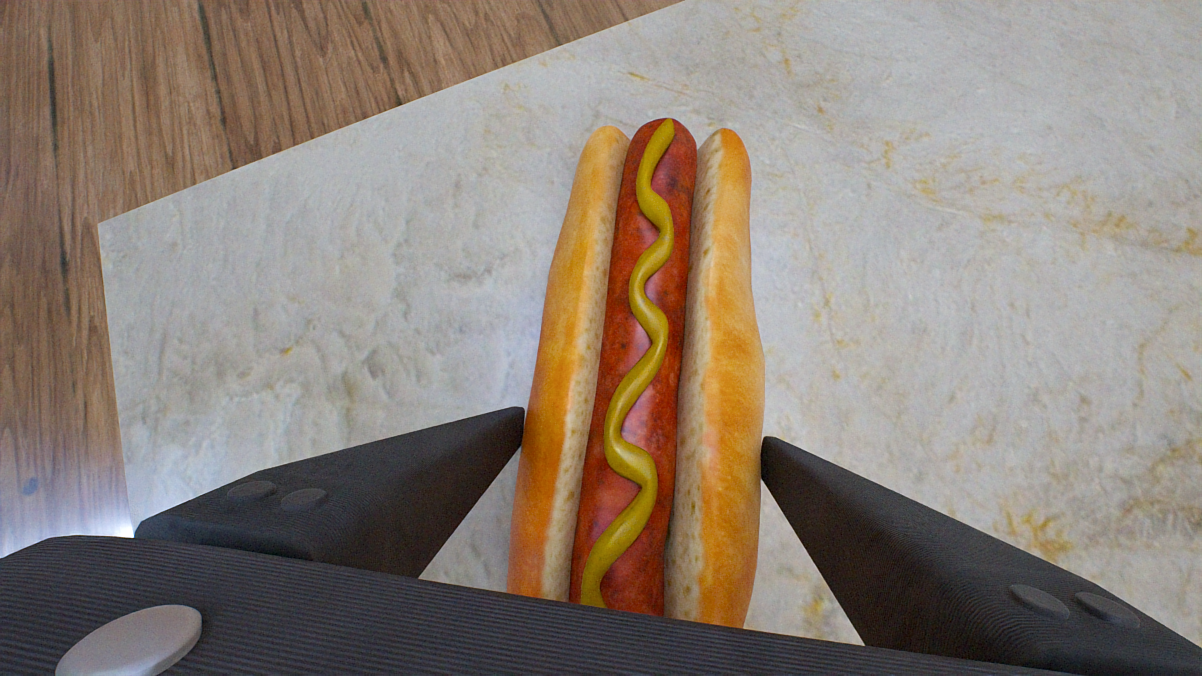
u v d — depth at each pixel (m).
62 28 0.194
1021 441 0.132
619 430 0.090
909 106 0.164
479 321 0.148
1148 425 0.132
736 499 0.089
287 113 0.177
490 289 0.151
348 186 0.164
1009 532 0.126
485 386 0.142
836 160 0.159
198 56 0.186
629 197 0.111
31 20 0.197
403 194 0.162
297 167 0.167
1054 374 0.137
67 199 0.170
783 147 0.161
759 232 0.153
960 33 0.172
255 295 0.153
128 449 0.141
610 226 0.113
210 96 0.180
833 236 0.152
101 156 0.175
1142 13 0.172
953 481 0.130
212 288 0.155
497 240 0.156
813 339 0.143
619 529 0.083
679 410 0.102
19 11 0.198
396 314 0.150
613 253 0.112
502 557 0.129
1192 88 0.162
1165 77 0.164
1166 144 0.157
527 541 0.092
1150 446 0.130
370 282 0.153
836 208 0.154
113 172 0.172
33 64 0.189
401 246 0.156
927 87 0.166
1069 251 0.147
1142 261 0.145
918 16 0.175
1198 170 0.153
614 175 0.115
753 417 0.098
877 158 0.159
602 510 0.089
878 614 0.055
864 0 0.178
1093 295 0.143
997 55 0.169
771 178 0.158
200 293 0.154
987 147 0.159
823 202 0.155
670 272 0.105
